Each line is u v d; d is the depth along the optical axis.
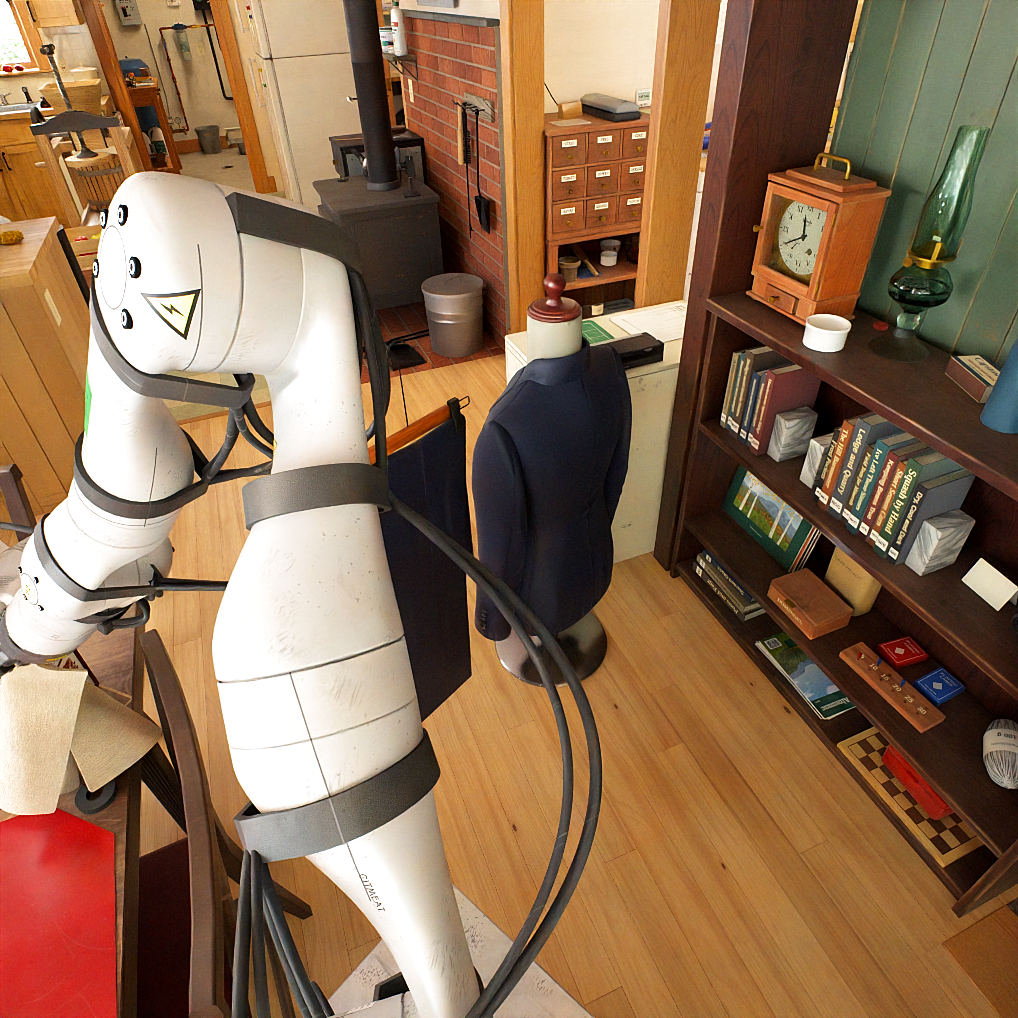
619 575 2.249
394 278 3.597
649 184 1.991
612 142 2.956
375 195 3.467
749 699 1.857
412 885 0.301
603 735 1.785
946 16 1.249
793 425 1.631
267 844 0.296
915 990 1.317
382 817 0.296
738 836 1.567
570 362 1.385
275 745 0.292
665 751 1.743
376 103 3.296
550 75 3.093
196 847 0.708
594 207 3.099
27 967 0.737
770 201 1.484
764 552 1.938
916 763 1.419
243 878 0.293
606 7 3.015
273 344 0.331
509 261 3.207
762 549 1.948
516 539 1.490
